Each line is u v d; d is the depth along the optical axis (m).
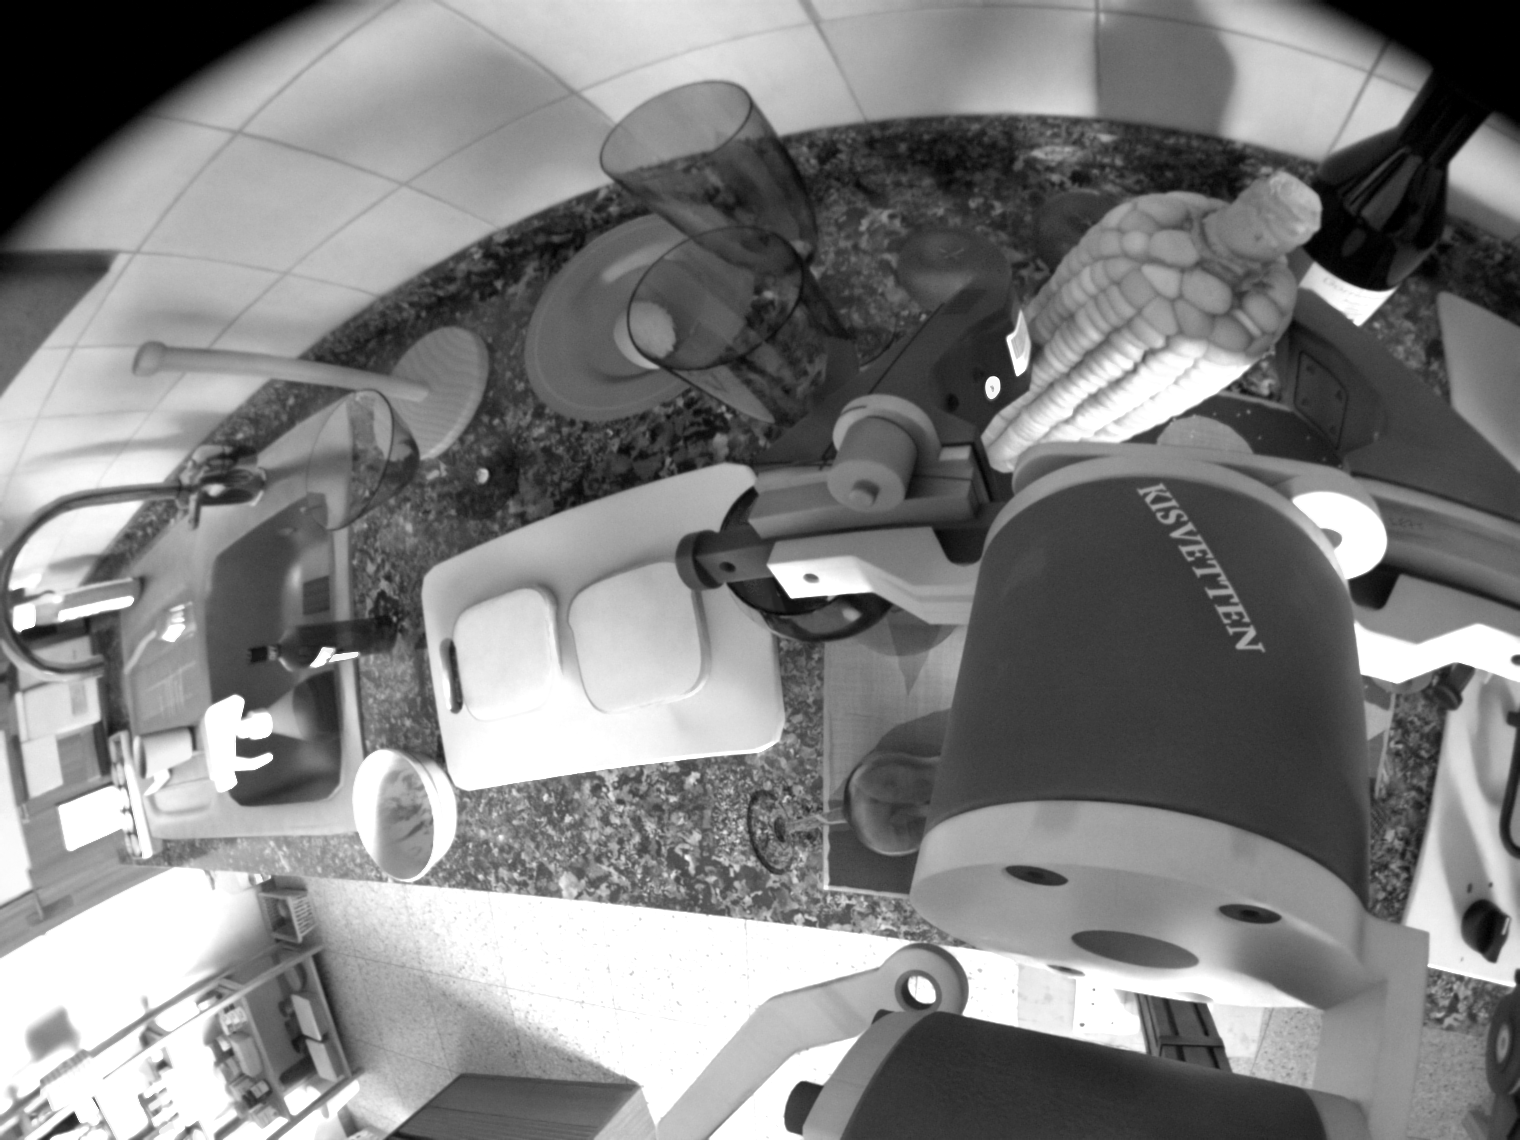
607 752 0.475
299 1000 2.147
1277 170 0.111
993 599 0.070
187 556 0.510
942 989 0.093
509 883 0.576
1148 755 0.052
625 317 0.279
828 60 0.106
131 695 0.670
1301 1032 1.264
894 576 0.093
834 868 0.478
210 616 0.550
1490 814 0.294
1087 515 0.059
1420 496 0.053
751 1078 0.115
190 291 0.142
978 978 1.459
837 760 0.441
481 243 0.251
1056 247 0.198
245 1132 2.104
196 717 0.643
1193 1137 0.054
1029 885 0.064
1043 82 0.105
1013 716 0.062
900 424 0.079
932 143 0.177
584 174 0.200
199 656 0.578
